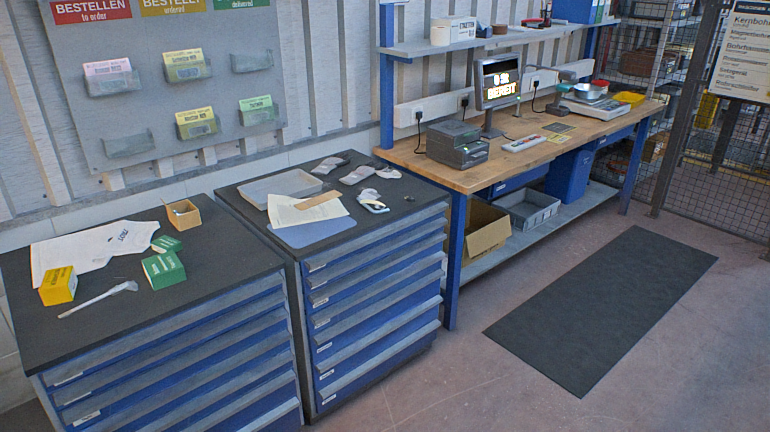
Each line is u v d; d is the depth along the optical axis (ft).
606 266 10.390
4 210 5.374
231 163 6.998
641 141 11.436
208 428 5.323
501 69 8.521
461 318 8.986
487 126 9.094
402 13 8.077
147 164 6.342
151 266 4.941
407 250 6.588
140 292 4.833
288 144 7.512
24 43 5.030
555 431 6.841
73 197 5.871
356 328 6.554
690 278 9.987
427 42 8.072
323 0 7.127
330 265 5.809
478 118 10.014
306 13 6.957
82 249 5.524
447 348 8.309
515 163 7.900
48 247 5.563
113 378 4.350
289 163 7.661
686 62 12.805
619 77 11.936
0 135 5.184
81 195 5.949
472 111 10.160
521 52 10.713
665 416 7.030
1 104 5.091
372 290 6.355
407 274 6.689
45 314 4.533
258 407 5.875
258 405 5.862
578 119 9.949
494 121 9.837
